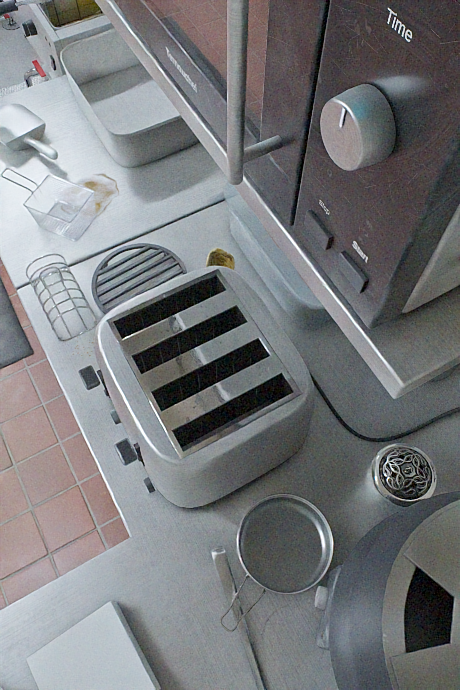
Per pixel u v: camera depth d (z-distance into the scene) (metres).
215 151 0.547
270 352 0.779
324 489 0.882
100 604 0.805
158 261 1.061
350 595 0.610
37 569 1.667
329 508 0.869
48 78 1.653
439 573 0.548
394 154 0.307
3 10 1.323
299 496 0.839
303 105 0.366
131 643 0.743
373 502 0.874
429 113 0.270
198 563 0.831
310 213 0.419
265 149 0.410
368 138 0.291
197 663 0.772
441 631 0.722
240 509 0.868
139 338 0.788
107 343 0.785
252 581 0.820
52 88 1.308
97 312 1.029
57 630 0.789
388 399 0.953
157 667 0.769
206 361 0.772
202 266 1.078
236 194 1.168
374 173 0.330
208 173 1.188
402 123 0.290
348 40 0.299
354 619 0.583
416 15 0.251
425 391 0.960
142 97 1.293
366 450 0.912
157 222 1.127
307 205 0.423
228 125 0.377
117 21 0.639
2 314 2.062
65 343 0.999
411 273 0.370
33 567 1.669
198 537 0.848
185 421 0.732
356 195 0.358
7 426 1.870
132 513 0.864
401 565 0.556
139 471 0.894
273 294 1.049
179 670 0.768
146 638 0.785
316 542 0.845
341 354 0.992
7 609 0.801
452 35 0.238
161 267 1.076
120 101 1.286
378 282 0.381
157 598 0.809
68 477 1.794
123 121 1.256
